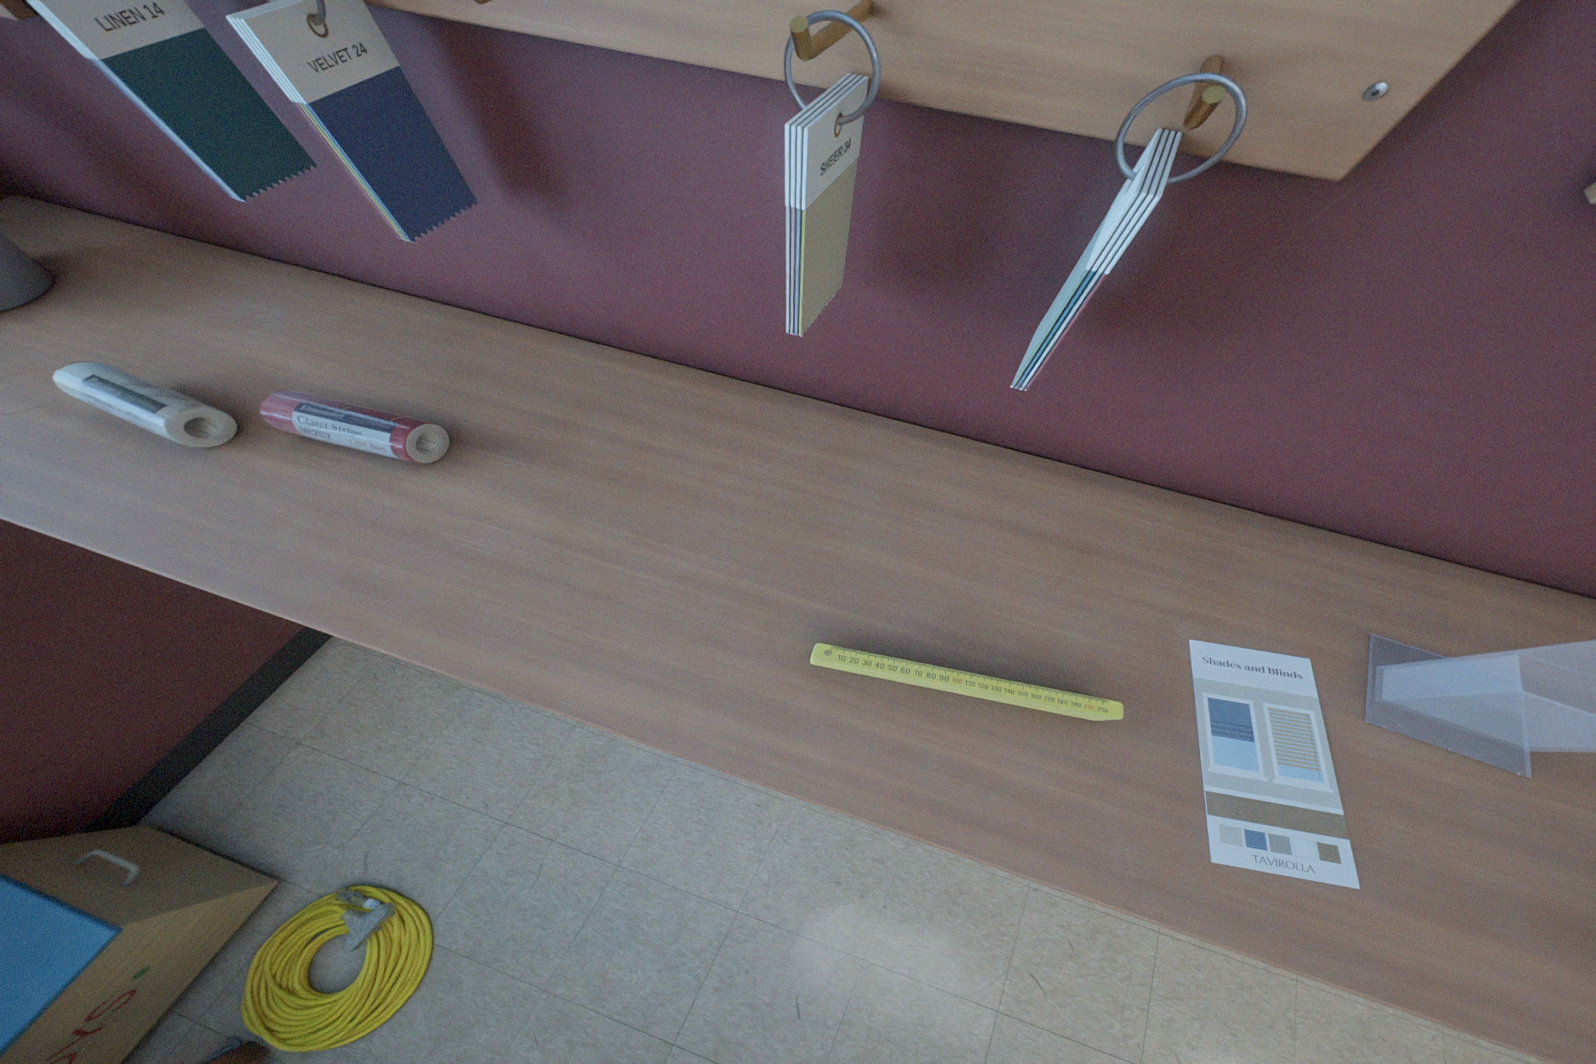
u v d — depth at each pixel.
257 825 1.301
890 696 0.436
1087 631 0.472
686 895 1.263
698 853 1.308
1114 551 0.515
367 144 0.376
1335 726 0.438
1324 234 0.311
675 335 0.584
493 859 1.285
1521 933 0.370
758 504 0.527
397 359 0.609
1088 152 0.310
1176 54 0.248
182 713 1.276
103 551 0.474
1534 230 0.281
